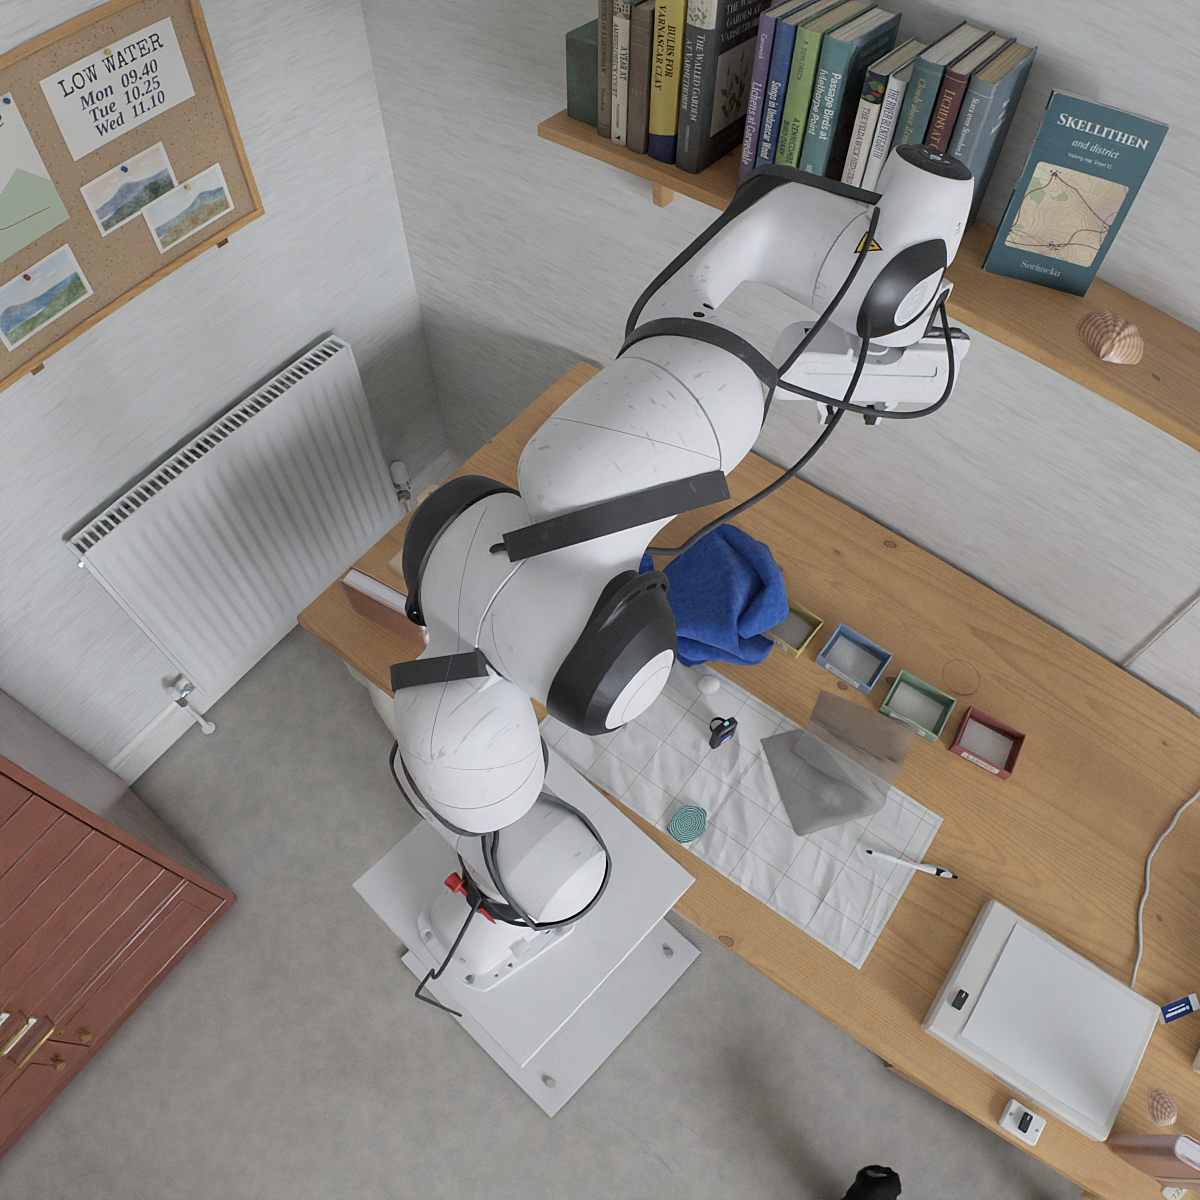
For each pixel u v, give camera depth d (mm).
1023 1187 1524
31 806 1103
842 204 635
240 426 1572
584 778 1192
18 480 1300
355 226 1634
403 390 2067
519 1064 989
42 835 1154
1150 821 1186
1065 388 1071
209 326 1475
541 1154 1568
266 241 1474
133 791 1939
